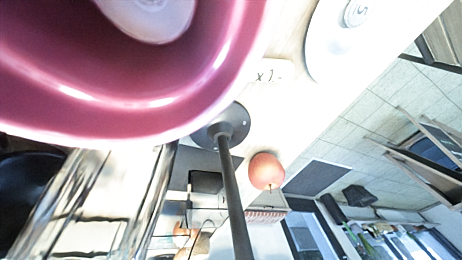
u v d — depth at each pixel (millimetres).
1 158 147
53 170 188
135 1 125
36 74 80
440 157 1671
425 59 586
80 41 104
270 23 52
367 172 2387
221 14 87
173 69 117
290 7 153
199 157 272
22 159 162
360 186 2648
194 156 269
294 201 2509
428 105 1604
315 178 2250
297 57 186
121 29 134
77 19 107
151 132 80
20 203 167
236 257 109
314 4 154
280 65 167
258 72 165
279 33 166
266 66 164
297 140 284
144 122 89
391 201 3502
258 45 56
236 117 215
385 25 172
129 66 118
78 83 89
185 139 243
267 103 222
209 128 214
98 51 110
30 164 170
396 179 2732
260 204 1652
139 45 139
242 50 67
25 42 79
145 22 135
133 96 99
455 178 1225
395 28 171
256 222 1682
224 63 86
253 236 1750
